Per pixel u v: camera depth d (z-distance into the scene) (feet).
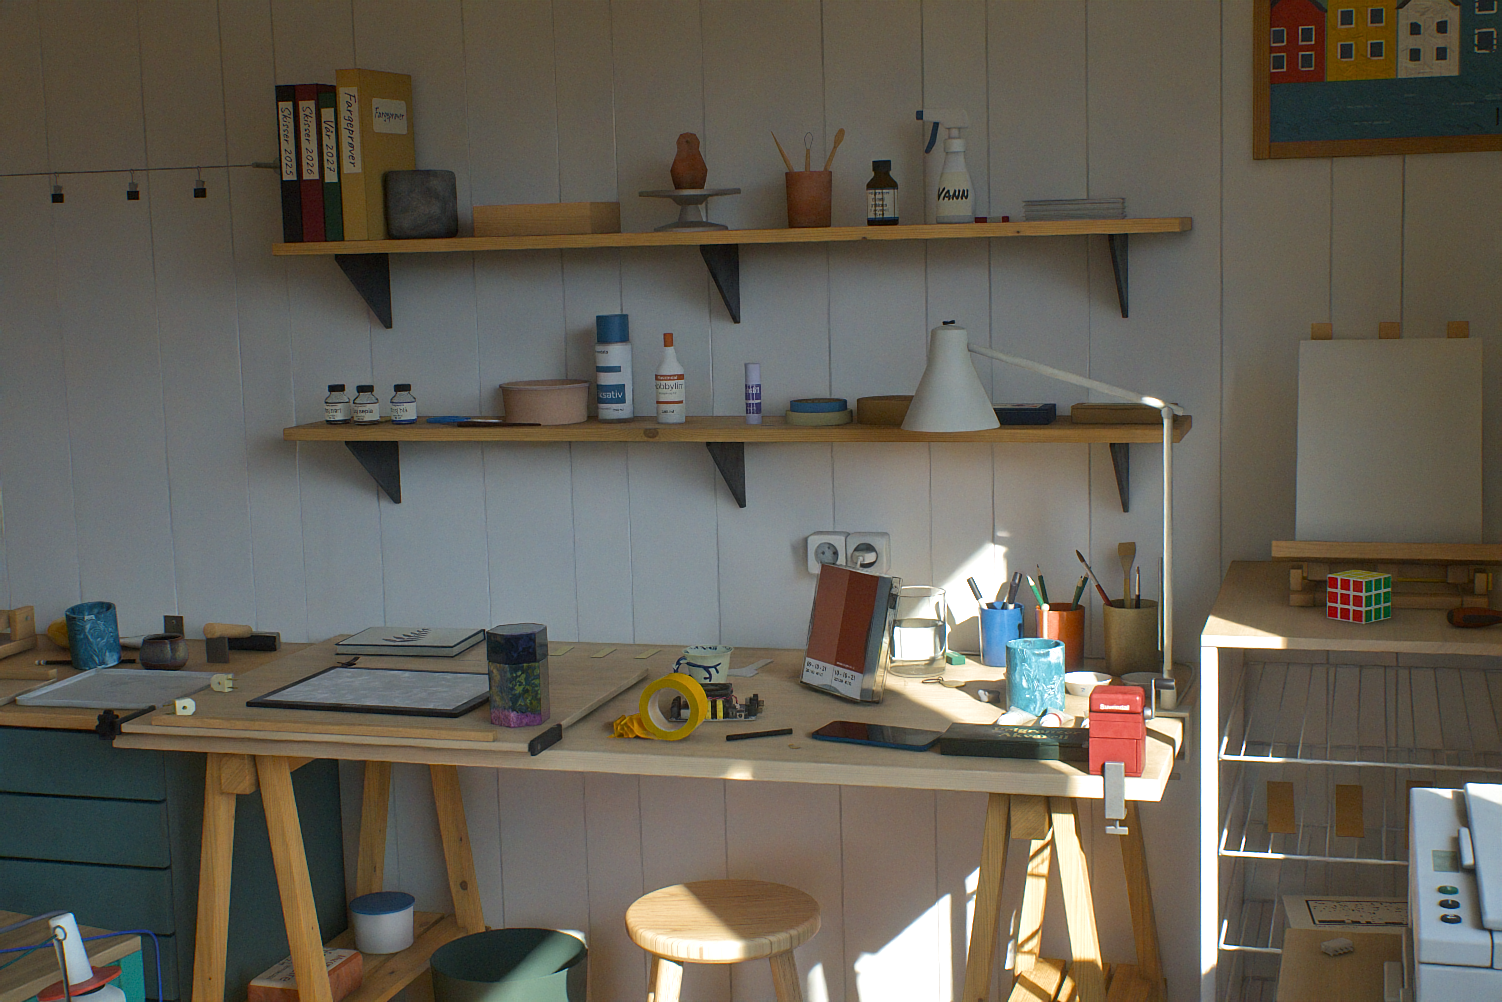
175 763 10.435
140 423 12.199
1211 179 10.250
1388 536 9.208
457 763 9.281
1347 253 10.111
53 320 12.275
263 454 11.990
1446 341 9.317
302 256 11.746
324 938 11.939
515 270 11.383
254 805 11.176
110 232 12.084
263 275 11.834
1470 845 5.696
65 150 12.096
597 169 11.167
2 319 12.376
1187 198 10.295
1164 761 8.650
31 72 12.092
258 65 11.665
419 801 12.001
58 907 10.577
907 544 10.950
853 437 10.244
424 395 11.644
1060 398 10.612
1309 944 6.458
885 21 10.610
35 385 12.372
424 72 11.380
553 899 11.837
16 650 11.912
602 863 11.717
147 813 10.344
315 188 10.926
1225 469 10.420
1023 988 10.380
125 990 7.445
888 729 9.198
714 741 9.206
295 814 9.909
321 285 11.736
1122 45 10.286
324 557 11.965
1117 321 10.476
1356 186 10.058
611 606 11.488
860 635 9.838
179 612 12.296
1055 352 10.588
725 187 10.974
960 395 9.401
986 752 8.795
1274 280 10.228
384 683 10.200
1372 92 9.926
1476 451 9.179
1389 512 9.229
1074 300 10.524
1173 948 10.830
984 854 8.826
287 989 10.183
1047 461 10.675
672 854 11.584
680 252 11.095
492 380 11.511
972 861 11.083
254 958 11.193
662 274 11.141
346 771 12.114
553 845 11.790
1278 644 8.518
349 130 10.824
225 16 11.683
